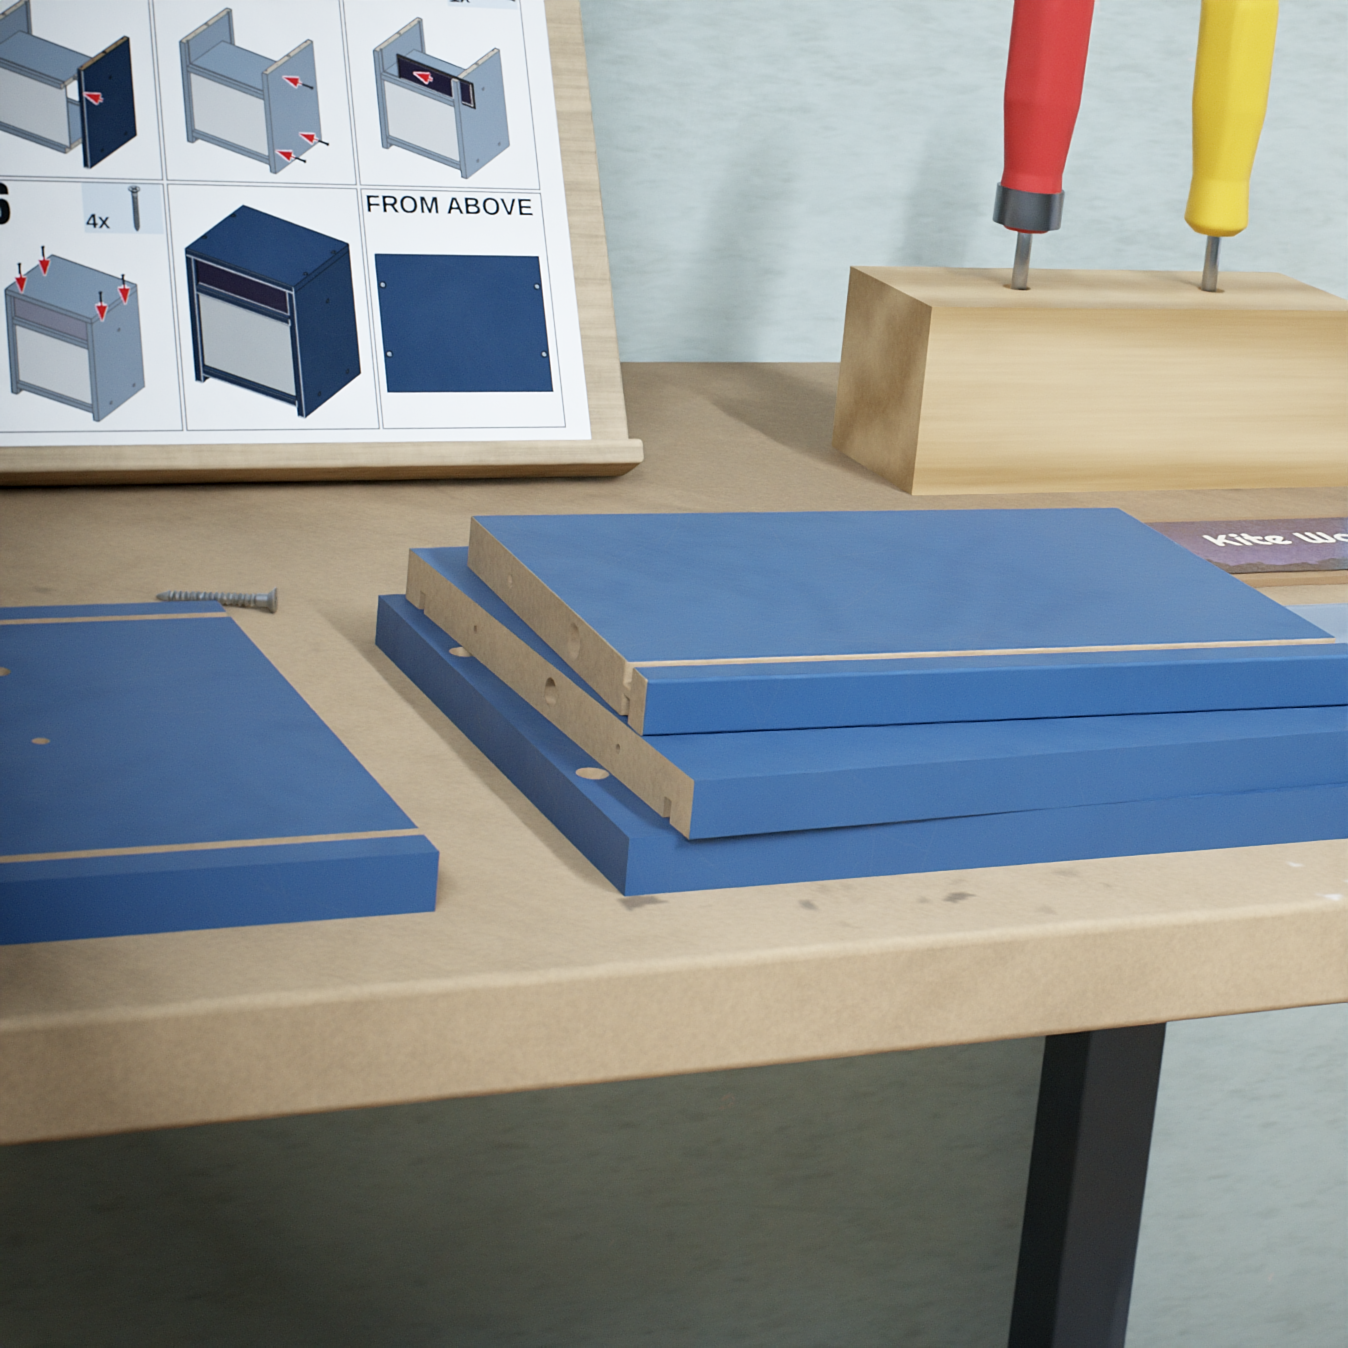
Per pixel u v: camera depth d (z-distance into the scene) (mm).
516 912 803
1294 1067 1664
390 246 1178
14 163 1124
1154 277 1322
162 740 846
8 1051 714
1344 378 1307
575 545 951
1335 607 1090
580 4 1352
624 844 820
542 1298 1496
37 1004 722
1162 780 888
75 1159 1376
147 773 822
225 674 901
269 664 914
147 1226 1398
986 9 1437
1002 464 1245
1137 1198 1541
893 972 814
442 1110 1449
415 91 1199
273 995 742
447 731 923
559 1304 1501
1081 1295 1540
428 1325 1472
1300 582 1169
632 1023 784
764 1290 1550
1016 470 1249
